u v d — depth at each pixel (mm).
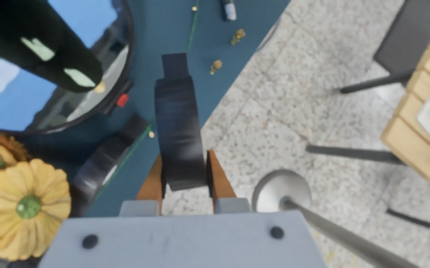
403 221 1084
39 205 237
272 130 945
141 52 339
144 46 340
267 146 939
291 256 88
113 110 316
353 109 1034
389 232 1064
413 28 1117
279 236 94
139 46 338
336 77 1018
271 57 952
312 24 999
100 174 246
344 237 588
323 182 992
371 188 1046
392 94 1085
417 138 538
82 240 89
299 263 86
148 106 339
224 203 120
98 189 271
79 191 246
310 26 996
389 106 1082
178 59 222
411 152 533
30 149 304
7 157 264
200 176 143
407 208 1090
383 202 1060
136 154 334
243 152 916
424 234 1114
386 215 1062
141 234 93
